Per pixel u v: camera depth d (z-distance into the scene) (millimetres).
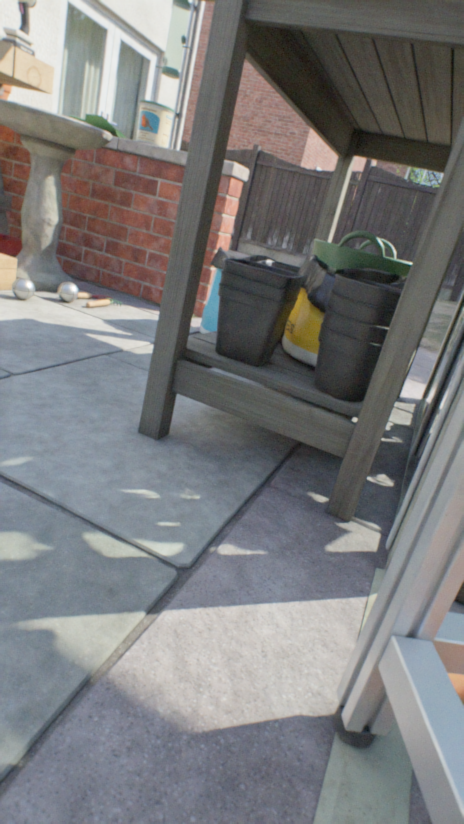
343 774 416
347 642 566
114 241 2137
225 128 759
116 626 510
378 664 404
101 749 395
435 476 372
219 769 402
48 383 1053
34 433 840
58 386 1051
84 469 772
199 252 821
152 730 419
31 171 1772
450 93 996
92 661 466
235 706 458
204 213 791
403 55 869
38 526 624
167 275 831
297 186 8062
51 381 1067
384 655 396
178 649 502
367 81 1047
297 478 920
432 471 378
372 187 7653
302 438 824
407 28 630
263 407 837
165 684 462
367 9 642
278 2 680
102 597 541
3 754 375
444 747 309
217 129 740
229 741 426
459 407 360
